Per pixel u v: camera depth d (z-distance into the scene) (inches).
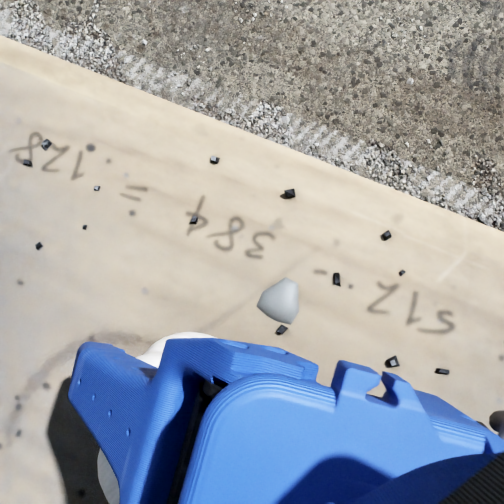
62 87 8.61
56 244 8.31
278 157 8.04
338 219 7.81
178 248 8.06
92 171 8.38
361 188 7.83
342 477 3.29
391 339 7.52
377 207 7.77
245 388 3.27
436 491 2.35
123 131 8.39
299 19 40.42
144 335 7.97
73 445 7.90
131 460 4.38
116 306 8.07
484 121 37.83
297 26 40.38
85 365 5.45
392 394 3.42
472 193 37.39
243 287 7.87
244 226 7.98
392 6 39.65
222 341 4.07
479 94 38.08
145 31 41.88
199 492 3.24
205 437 3.25
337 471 3.29
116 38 42.10
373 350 7.54
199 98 40.77
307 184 7.93
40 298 8.24
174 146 8.26
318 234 7.82
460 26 38.84
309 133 39.31
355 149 38.72
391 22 39.52
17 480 7.95
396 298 7.58
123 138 8.38
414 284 7.57
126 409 4.62
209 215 8.06
